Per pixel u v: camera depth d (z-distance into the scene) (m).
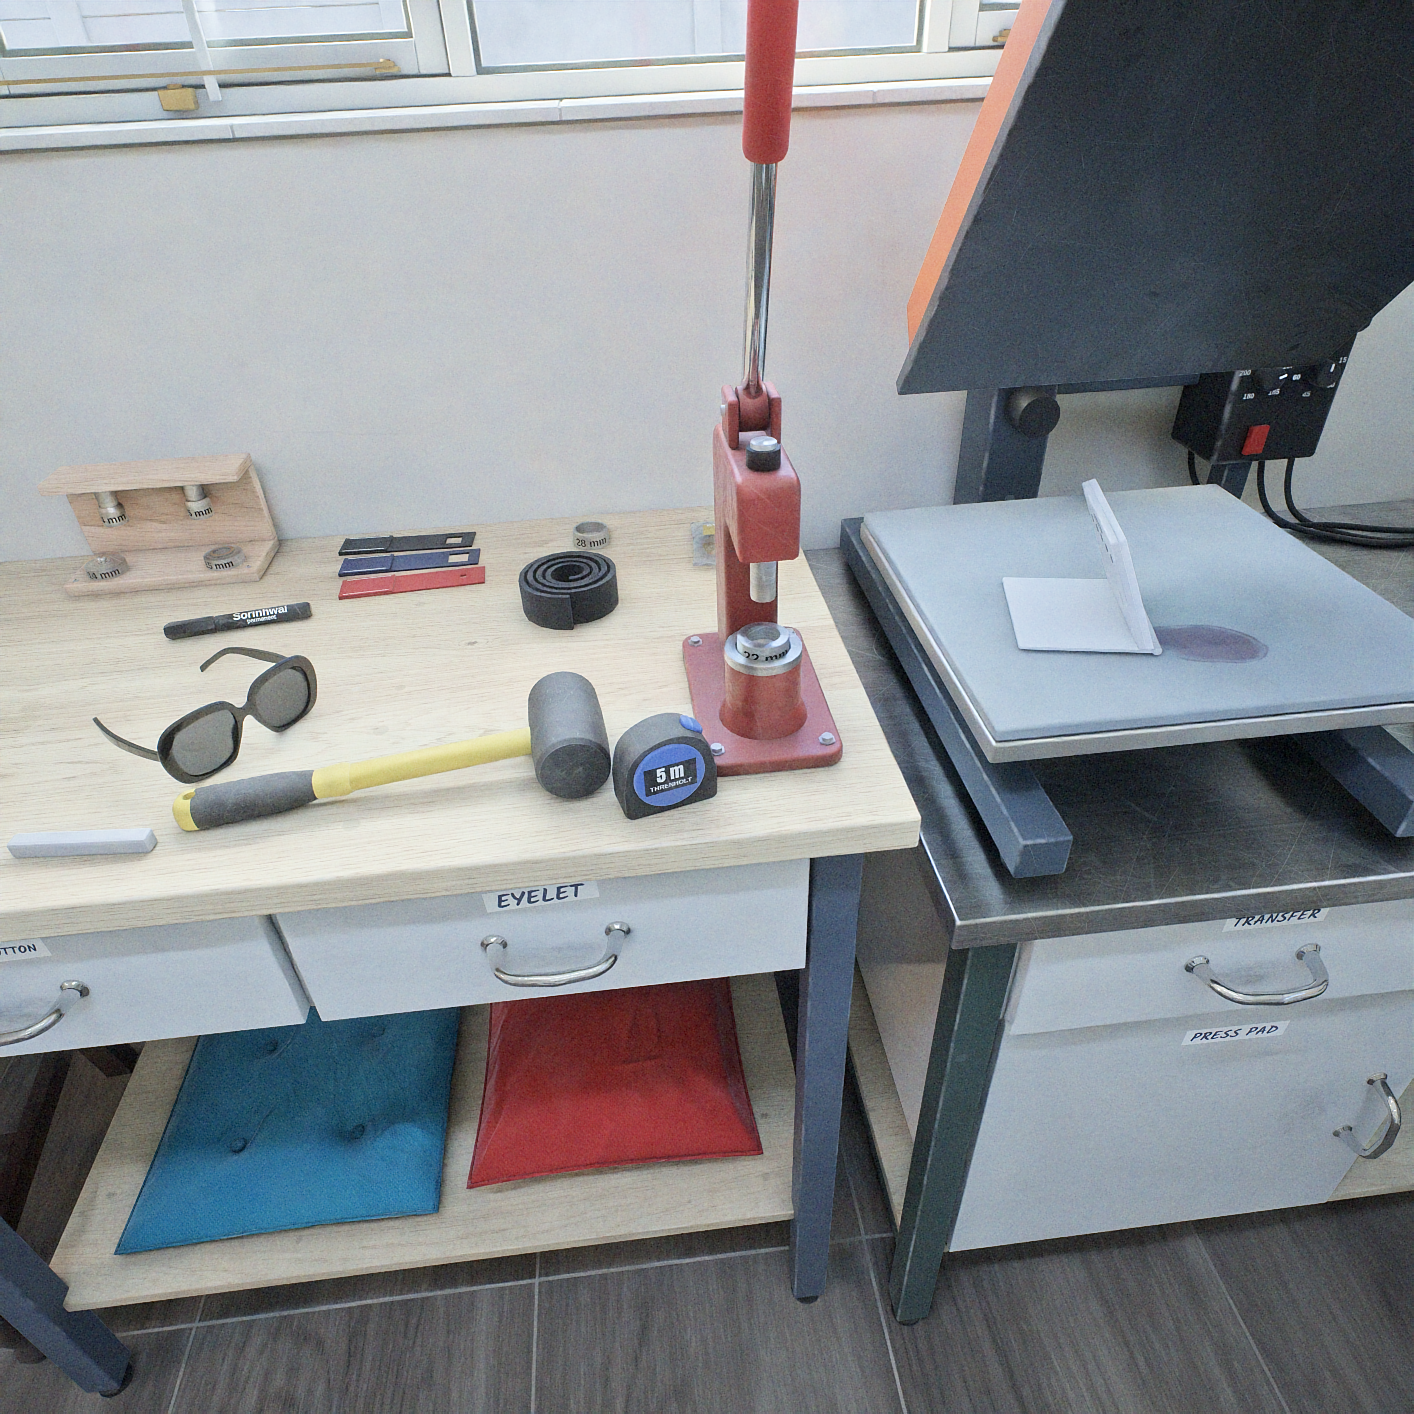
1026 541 0.882
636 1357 1.144
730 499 0.652
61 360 0.968
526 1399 1.113
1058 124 0.539
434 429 1.049
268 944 0.700
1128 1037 0.856
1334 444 1.177
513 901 0.699
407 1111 1.151
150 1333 1.187
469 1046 1.280
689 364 1.037
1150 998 0.790
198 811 0.672
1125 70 0.509
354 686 0.835
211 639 0.913
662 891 0.711
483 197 0.923
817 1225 1.065
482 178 0.914
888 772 0.709
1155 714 0.657
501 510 1.112
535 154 0.907
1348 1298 1.166
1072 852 0.730
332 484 1.073
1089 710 0.662
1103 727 0.657
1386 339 1.104
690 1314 1.181
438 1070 1.212
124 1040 0.745
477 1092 1.223
